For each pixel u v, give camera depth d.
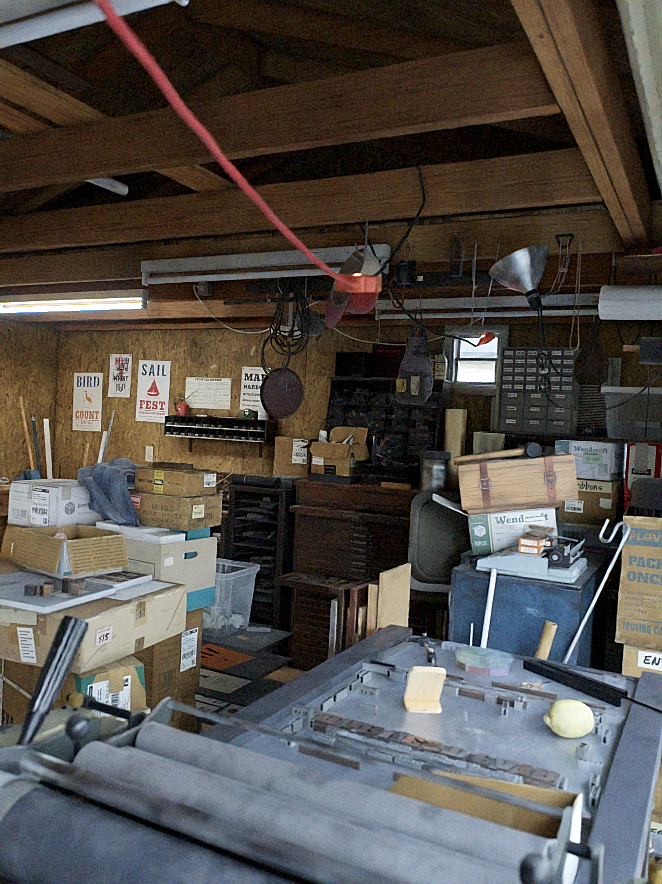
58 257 3.738
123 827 0.864
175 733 1.093
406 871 0.780
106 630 2.227
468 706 1.640
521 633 2.356
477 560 2.593
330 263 3.027
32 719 1.008
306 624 4.327
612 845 1.073
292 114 1.697
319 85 1.664
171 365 5.462
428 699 1.631
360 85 1.618
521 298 3.831
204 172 2.372
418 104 1.556
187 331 5.393
